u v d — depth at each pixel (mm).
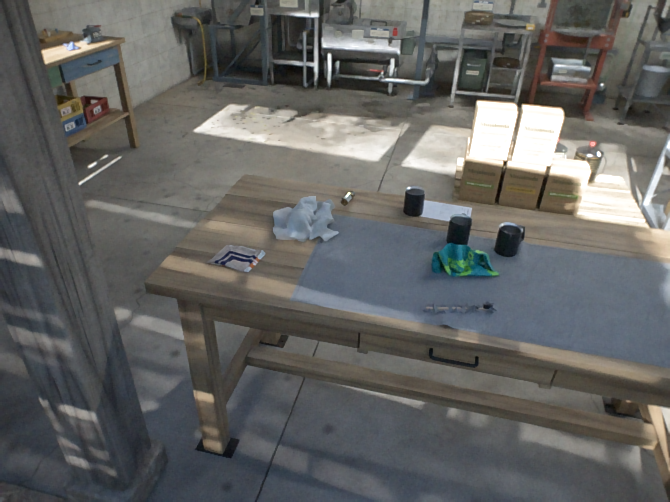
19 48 984
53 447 1886
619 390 1292
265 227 1690
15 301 1220
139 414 1643
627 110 5465
